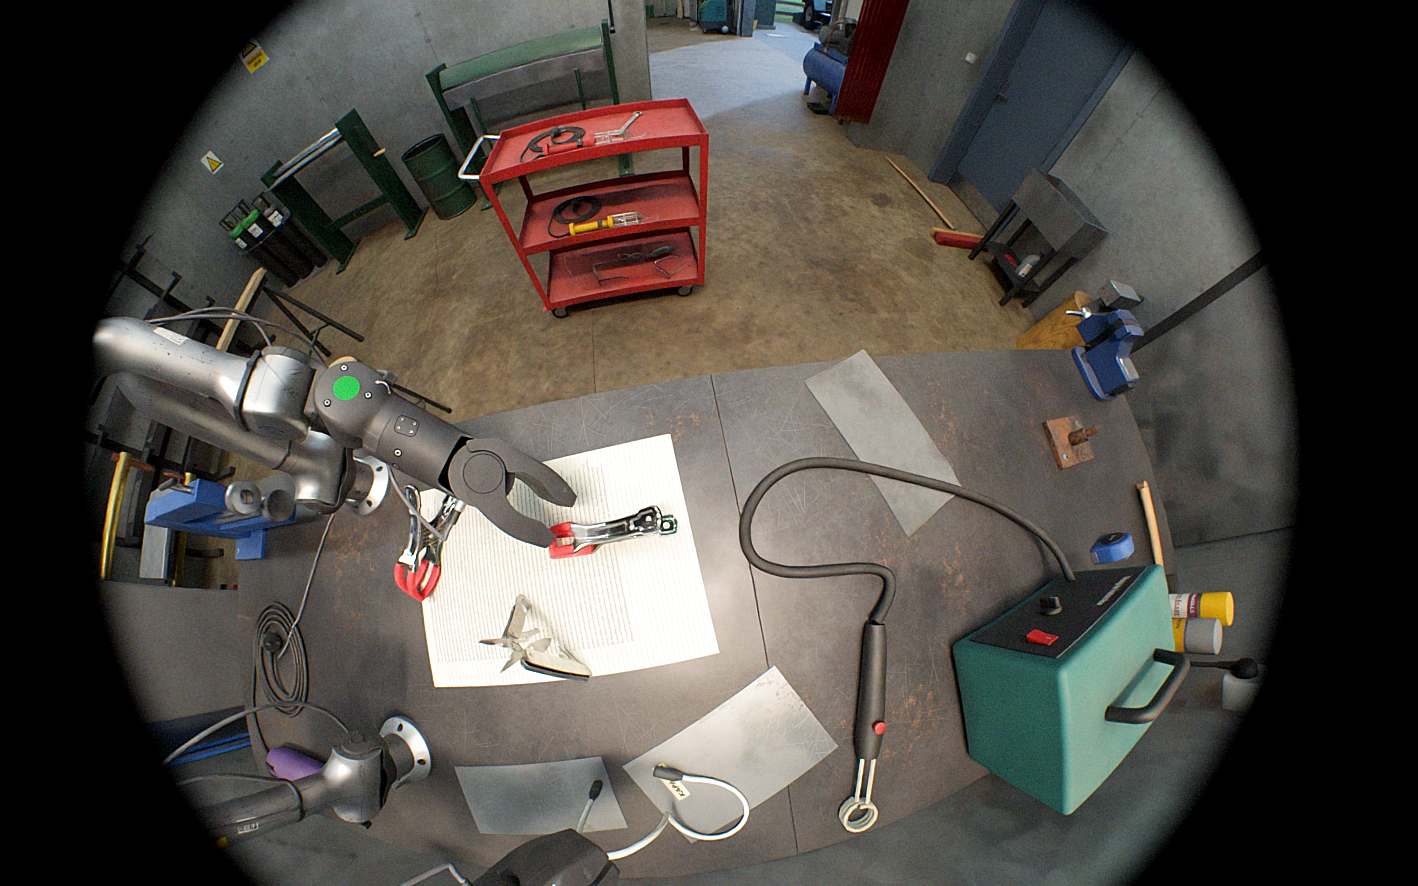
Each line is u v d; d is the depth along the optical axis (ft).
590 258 5.220
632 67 5.106
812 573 1.278
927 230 6.291
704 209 3.685
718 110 8.236
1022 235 5.126
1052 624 0.861
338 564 1.303
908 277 5.705
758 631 1.258
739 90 9.080
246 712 0.380
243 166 2.919
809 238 5.958
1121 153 2.138
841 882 0.721
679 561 1.344
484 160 5.836
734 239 5.902
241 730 1.199
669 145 2.809
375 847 0.762
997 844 0.588
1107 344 1.439
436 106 4.584
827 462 1.416
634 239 5.352
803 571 1.281
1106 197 2.853
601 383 4.925
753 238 5.918
